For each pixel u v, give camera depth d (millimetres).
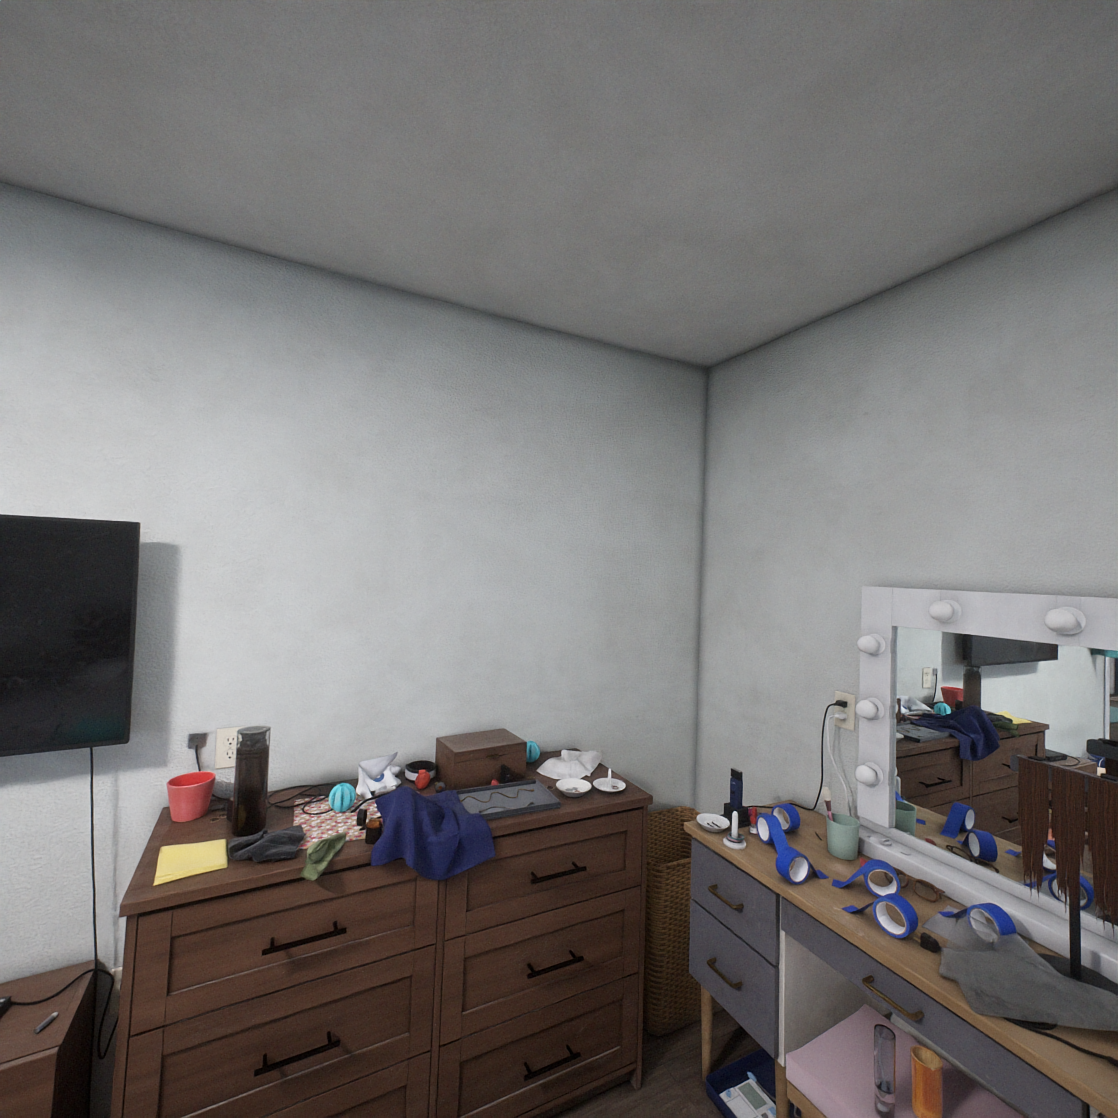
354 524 1768
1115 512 1262
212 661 1597
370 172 1291
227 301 1612
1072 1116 943
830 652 1859
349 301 1761
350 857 1310
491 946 1484
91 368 1476
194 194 1401
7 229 1407
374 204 1403
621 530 2232
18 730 1330
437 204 1392
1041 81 1024
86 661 1384
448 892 1430
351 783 1731
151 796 1537
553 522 2092
